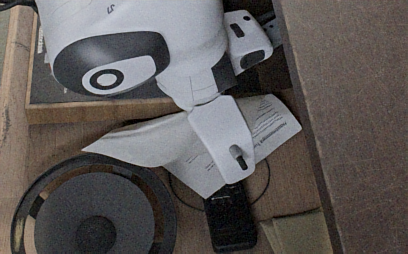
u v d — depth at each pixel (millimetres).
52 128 990
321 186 369
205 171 922
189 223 896
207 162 932
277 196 929
